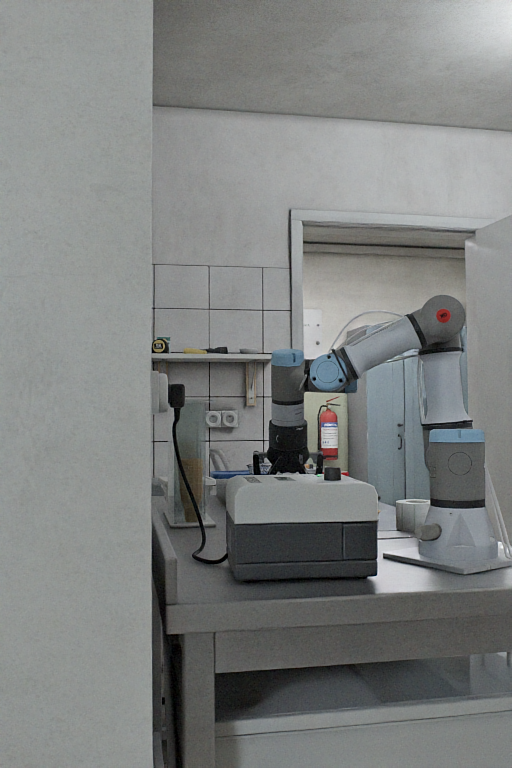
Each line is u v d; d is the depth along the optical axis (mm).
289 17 2659
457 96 3336
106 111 901
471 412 3825
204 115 3477
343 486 1093
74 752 865
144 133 909
